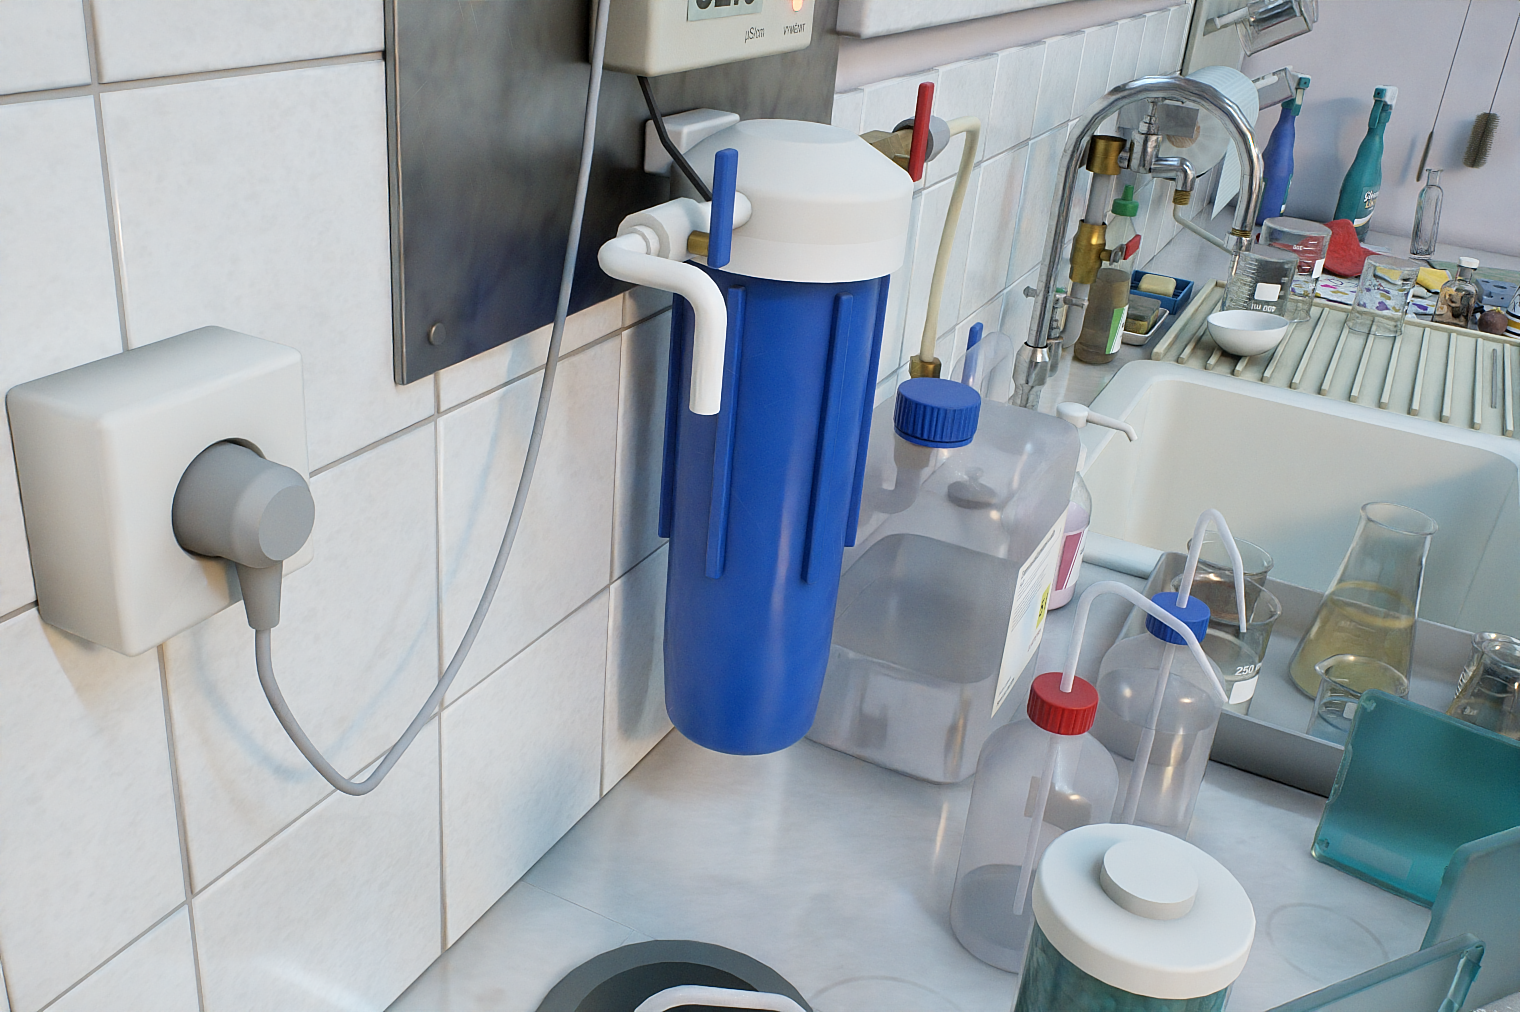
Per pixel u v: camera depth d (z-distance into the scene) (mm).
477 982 706
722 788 870
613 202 663
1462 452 1547
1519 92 2389
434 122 529
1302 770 913
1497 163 2441
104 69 400
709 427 691
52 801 455
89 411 386
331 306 513
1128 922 430
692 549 726
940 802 877
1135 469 1680
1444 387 1706
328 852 603
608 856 803
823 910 777
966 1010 718
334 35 478
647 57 594
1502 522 1472
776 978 719
